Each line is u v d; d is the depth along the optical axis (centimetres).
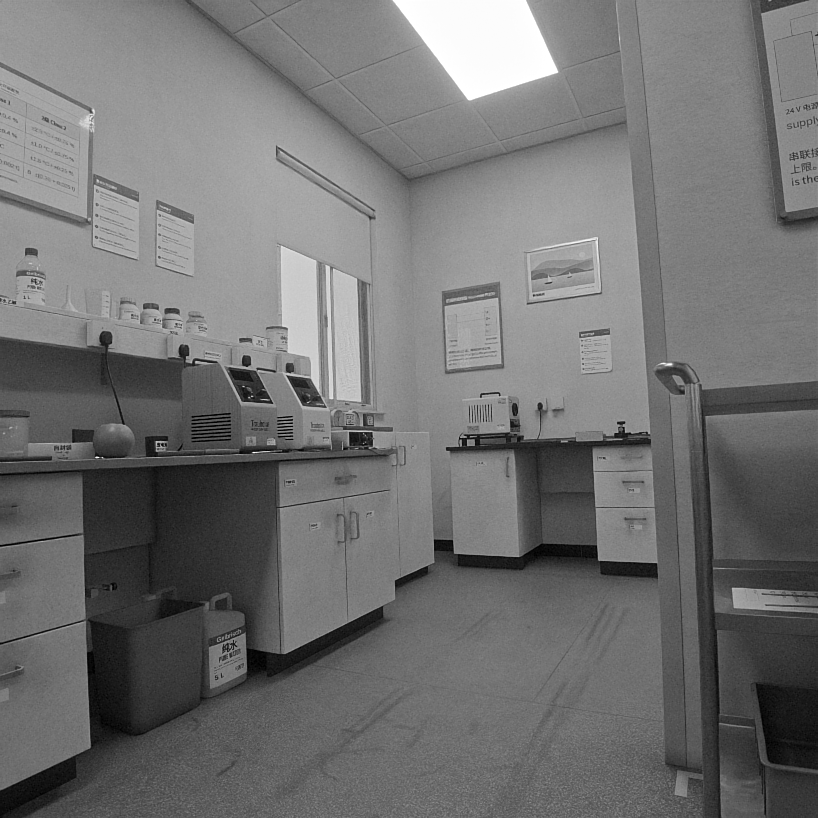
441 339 454.2
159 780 137.8
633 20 146.2
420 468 361.2
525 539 375.3
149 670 164.5
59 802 128.1
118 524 219.0
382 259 426.3
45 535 130.8
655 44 143.7
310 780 137.1
